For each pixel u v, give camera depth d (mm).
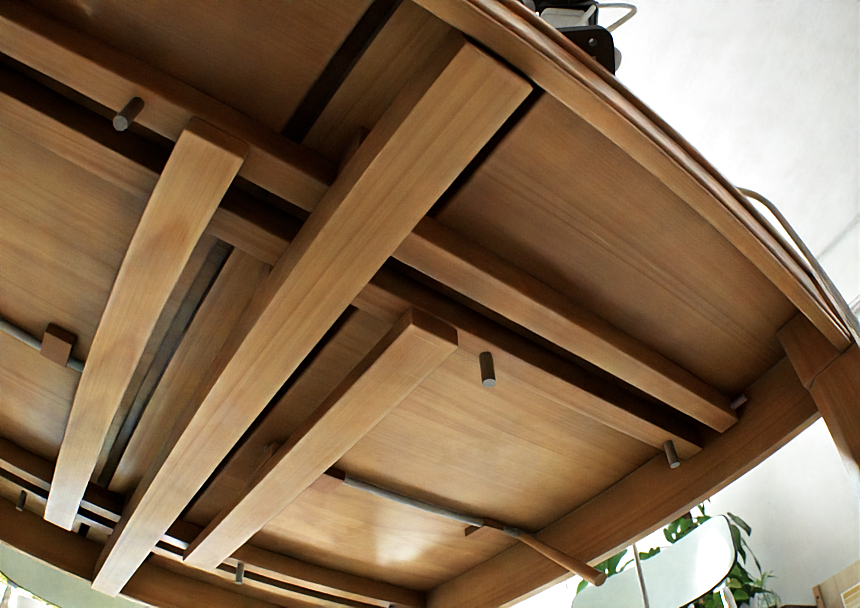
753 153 2332
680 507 552
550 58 286
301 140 385
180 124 335
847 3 1839
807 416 472
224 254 464
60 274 440
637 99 391
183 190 341
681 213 420
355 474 614
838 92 2113
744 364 530
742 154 2337
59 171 381
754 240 352
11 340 488
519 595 675
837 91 2110
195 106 337
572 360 514
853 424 387
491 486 636
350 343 493
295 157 366
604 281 459
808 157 2332
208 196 345
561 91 291
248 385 407
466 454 595
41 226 409
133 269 377
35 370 514
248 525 593
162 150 373
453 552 740
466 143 299
